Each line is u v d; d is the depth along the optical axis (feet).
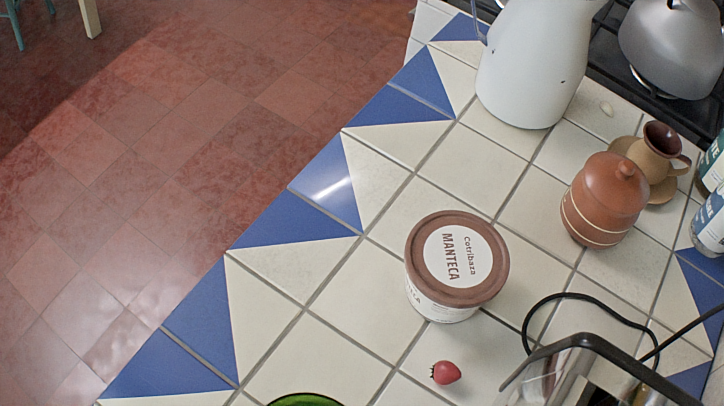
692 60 2.475
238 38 6.867
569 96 2.336
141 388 1.702
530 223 2.206
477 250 1.842
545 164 2.376
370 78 6.693
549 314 2.007
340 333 1.898
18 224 5.159
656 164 2.235
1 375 4.301
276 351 1.832
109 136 5.871
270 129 6.130
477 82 2.499
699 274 2.164
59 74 6.317
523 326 1.951
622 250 2.185
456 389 1.825
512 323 1.972
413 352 1.880
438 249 1.829
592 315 2.018
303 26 7.092
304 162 5.939
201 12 7.098
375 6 7.455
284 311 1.910
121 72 6.401
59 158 5.647
